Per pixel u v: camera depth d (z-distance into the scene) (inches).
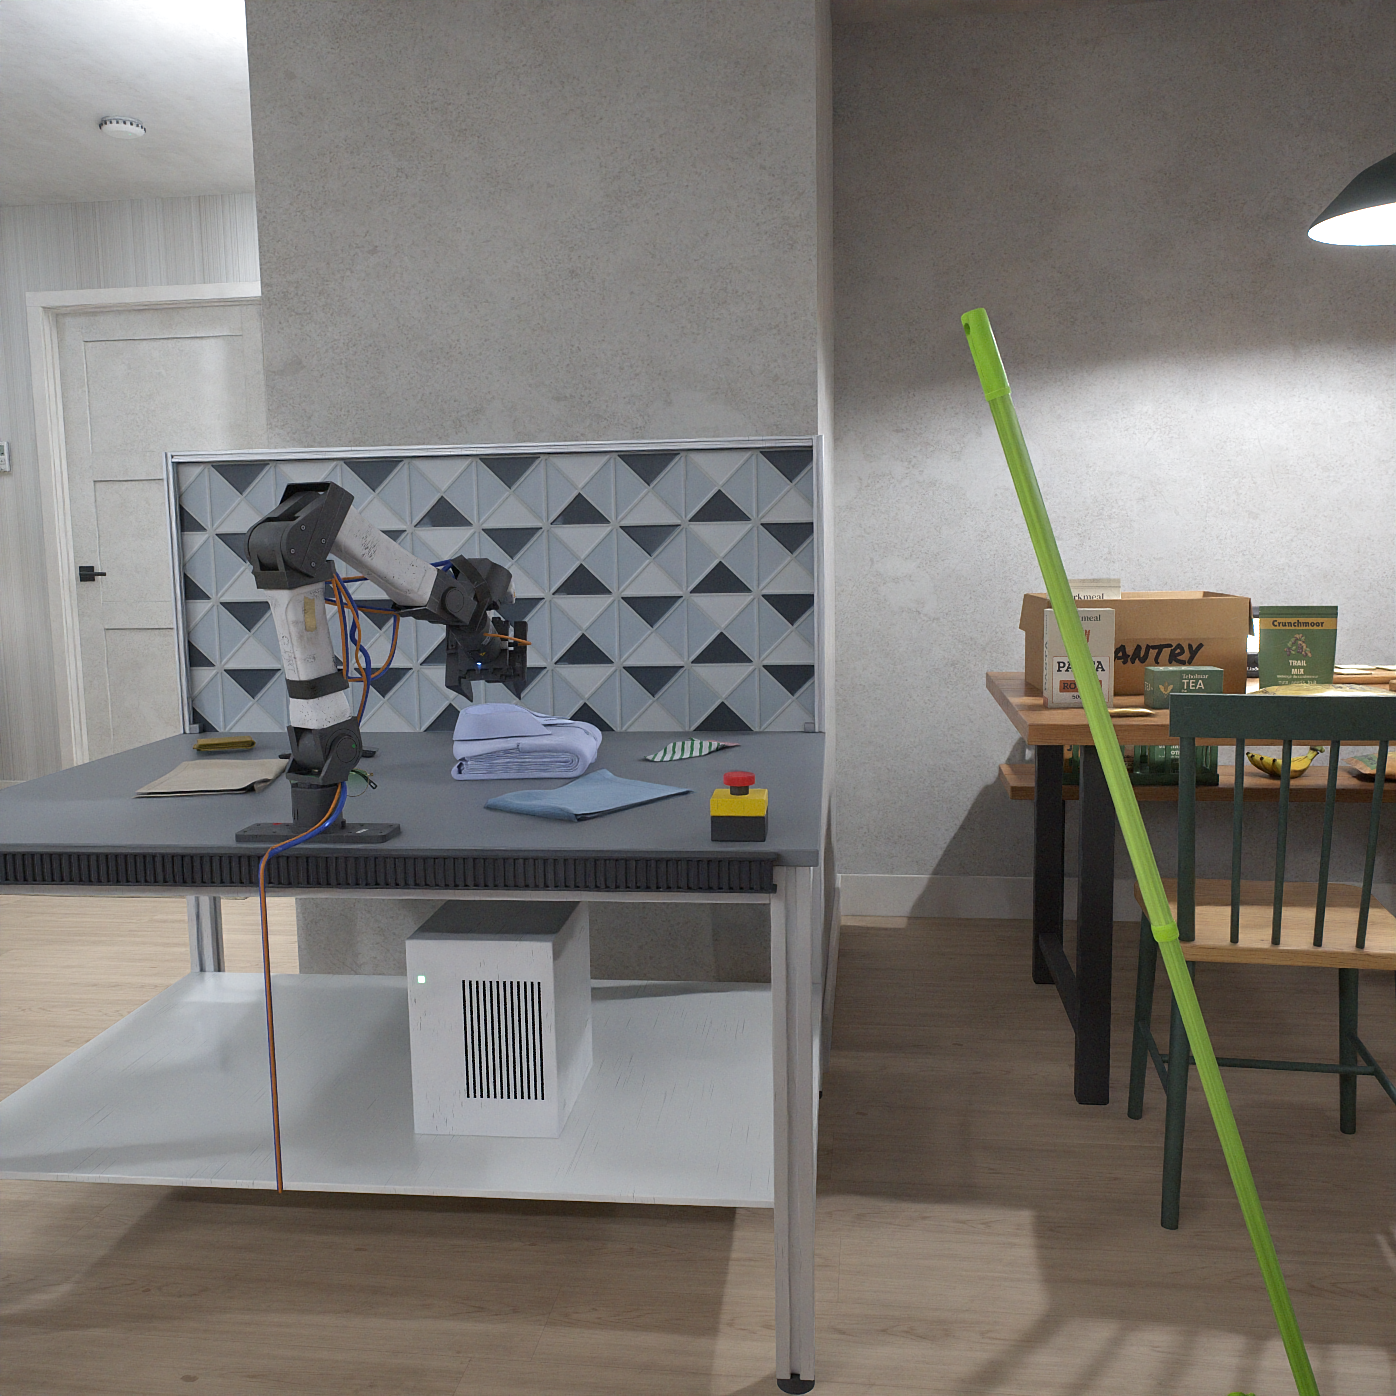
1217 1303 73.60
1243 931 82.24
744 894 63.58
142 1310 74.81
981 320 49.33
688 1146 73.47
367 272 103.34
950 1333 71.30
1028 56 135.94
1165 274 136.76
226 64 146.46
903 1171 89.39
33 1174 71.80
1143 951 94.33
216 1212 85.60
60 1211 86.09
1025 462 49.91
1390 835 140.64
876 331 141.32
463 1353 70.33
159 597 213.66
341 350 104.38
